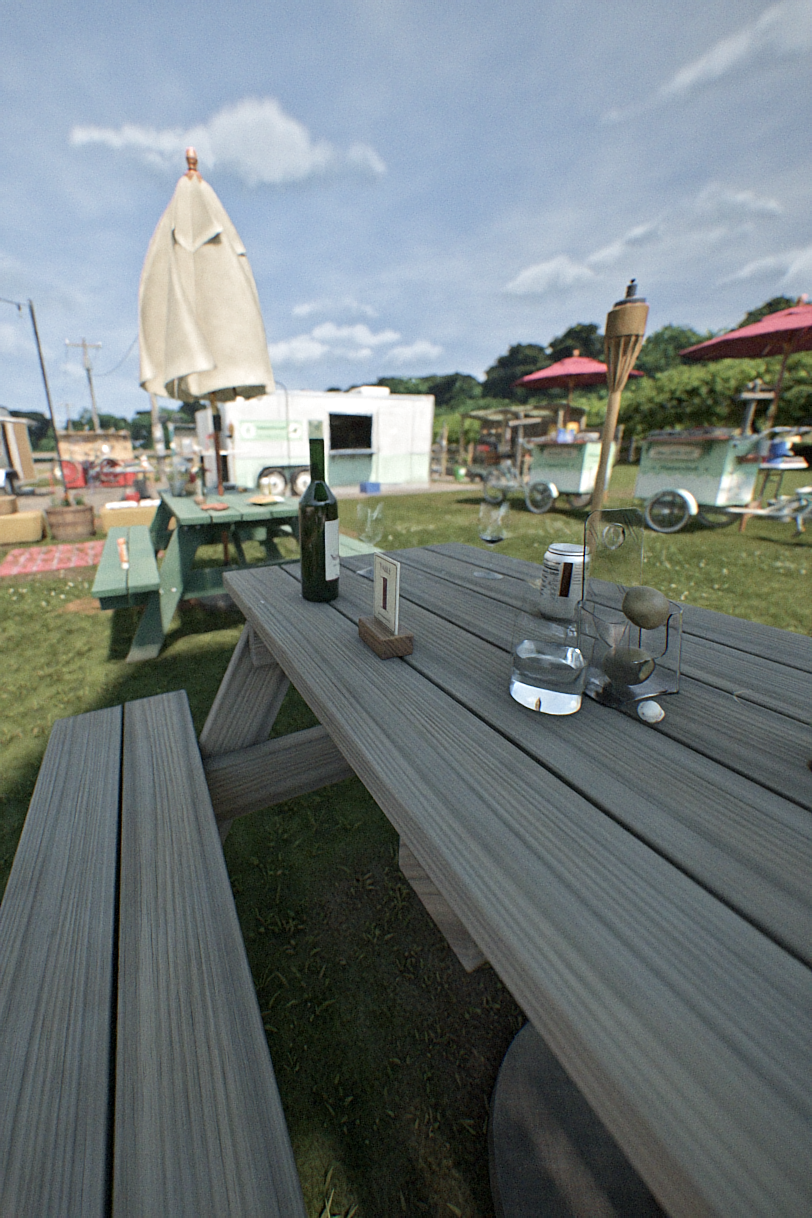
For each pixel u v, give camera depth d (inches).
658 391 411.47
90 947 20.00
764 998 8.64
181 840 25.43
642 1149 7.30
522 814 13.07
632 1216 21.67
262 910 39.04
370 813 49.23
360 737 16.73
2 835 47.33
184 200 91.20
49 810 27.78
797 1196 6.36
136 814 27.34
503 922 10.11
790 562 146.63
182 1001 17.96
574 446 244.81
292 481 386.86
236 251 97.15
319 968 34.58
